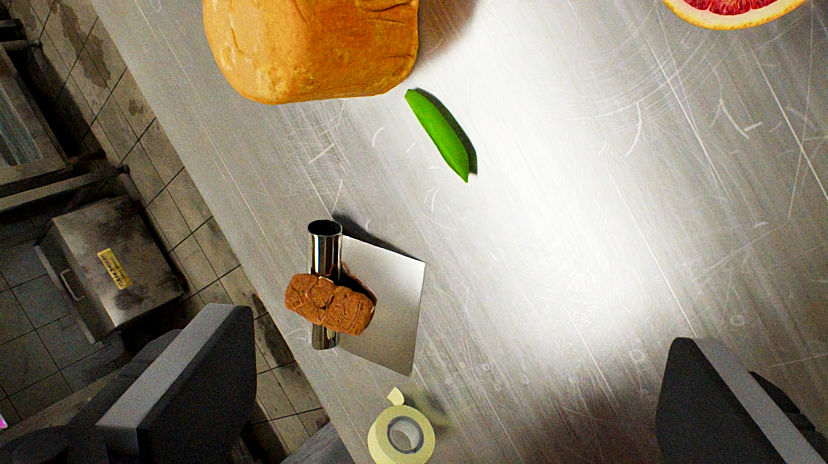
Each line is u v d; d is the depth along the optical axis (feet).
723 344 0.321
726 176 1.014
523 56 1.148
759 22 0.817
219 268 7.312
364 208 1.557
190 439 0.272
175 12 1.715
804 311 1.020
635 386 1.273
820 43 0.872
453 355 1.564
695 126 1.014
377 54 1.206
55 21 7.434
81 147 8.275
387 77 1.290
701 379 0.299
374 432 1.634
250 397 0.356
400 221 1.499
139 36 1.862
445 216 1.407
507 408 1.520
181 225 7.466
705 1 0.840
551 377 1.398
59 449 0.206
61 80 7.903
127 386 0.279
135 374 0.289
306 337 1.934
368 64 1.206
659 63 1.010
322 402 2.021
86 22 7.026
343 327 1.671
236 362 0.327
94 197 8.613
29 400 7.888
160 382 0.261
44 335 8.247
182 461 0.265
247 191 1.829
